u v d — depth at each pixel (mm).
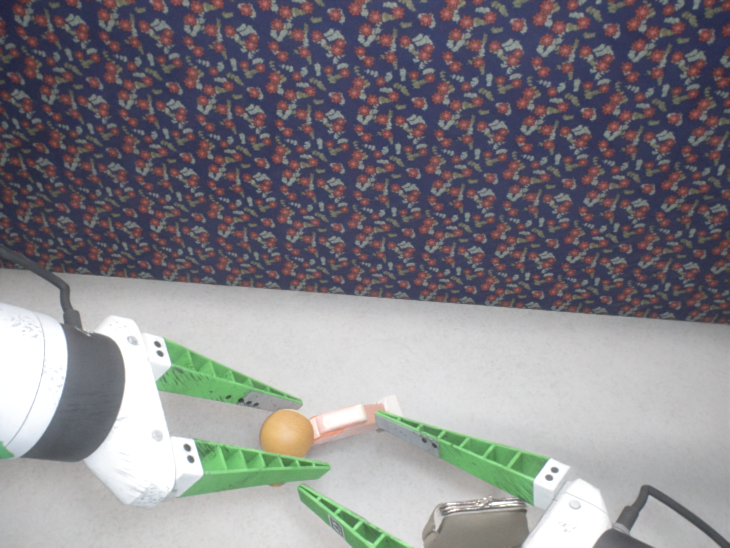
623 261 936
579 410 879
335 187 894
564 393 899
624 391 903
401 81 782
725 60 731
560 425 861
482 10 718
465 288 998
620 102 775
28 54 801
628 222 890
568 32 726
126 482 294
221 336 961
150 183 917
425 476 803
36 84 828
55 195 947
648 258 928
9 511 760
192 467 316
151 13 753
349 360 933
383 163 861
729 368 937
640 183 847
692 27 710
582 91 770
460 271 976
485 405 882
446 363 933
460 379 913
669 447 840
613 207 876
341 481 796
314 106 814
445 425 857
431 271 981
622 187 853
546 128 806
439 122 814
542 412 875
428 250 954
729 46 720
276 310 1001
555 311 1012
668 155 816
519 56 749
